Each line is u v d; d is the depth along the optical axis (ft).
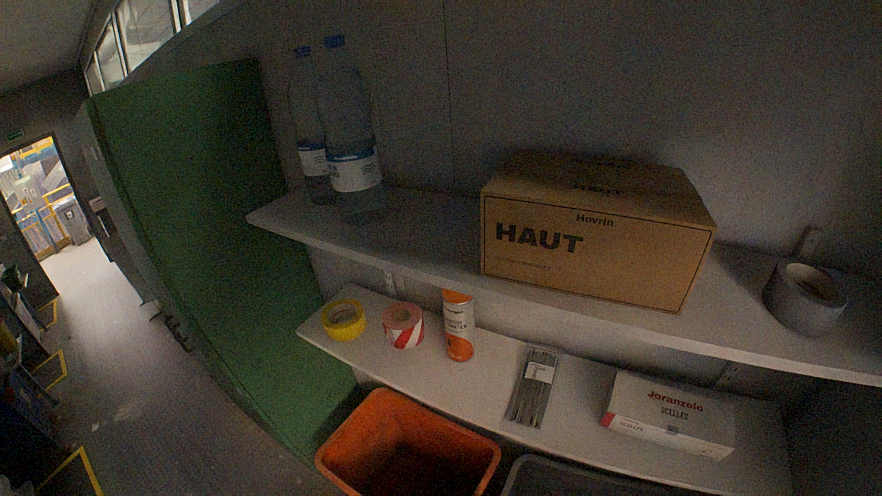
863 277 0.913
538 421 1.759
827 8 0.647
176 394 5.842
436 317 2.726
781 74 0.906
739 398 1.602
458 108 1.814
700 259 0.881
